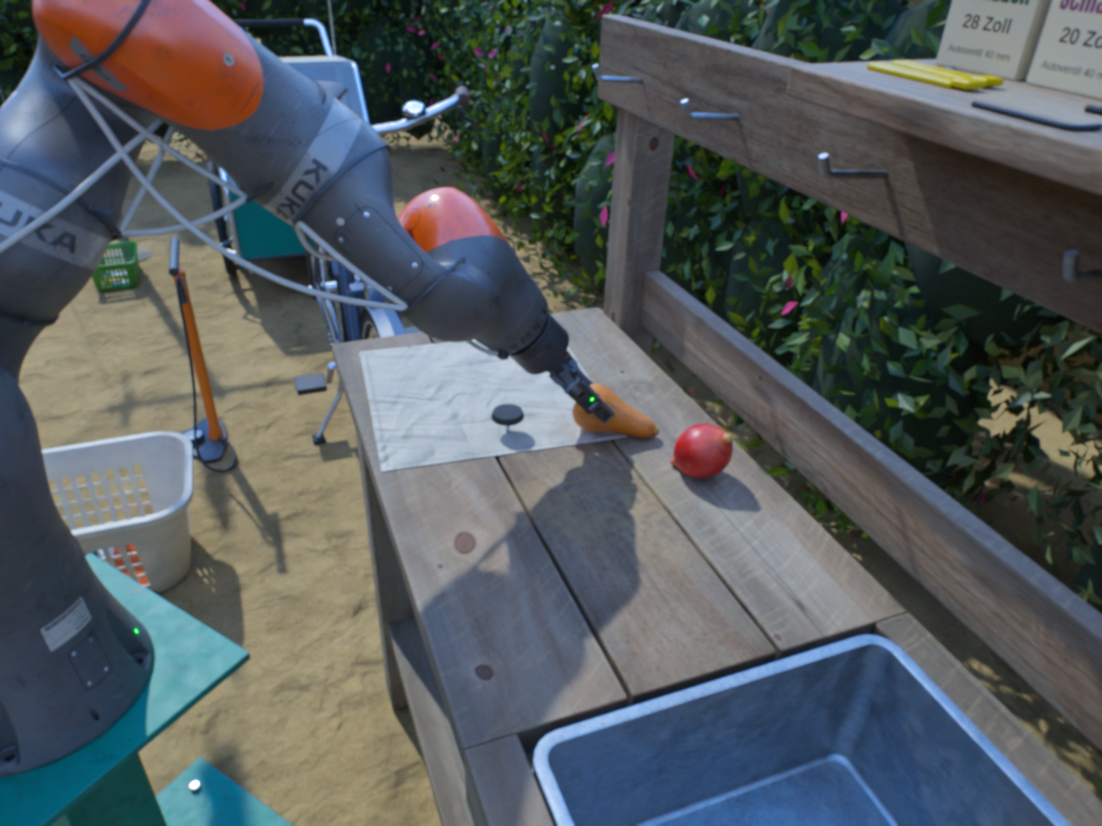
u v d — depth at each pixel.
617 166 1.310
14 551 0.749
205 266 3.822
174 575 1.996
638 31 1.116
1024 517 2.339
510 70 3.567
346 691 1.764
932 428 1.874
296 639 1.888
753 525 0.956
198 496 2.334
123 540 1.851
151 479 2.154
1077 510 1.665
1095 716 0.702
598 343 1.354
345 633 1.906
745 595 0.856
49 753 0.847
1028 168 0.482
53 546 0.799
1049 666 0.738
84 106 0.745
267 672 1.803
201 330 3.250
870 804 0.847
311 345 3.156
